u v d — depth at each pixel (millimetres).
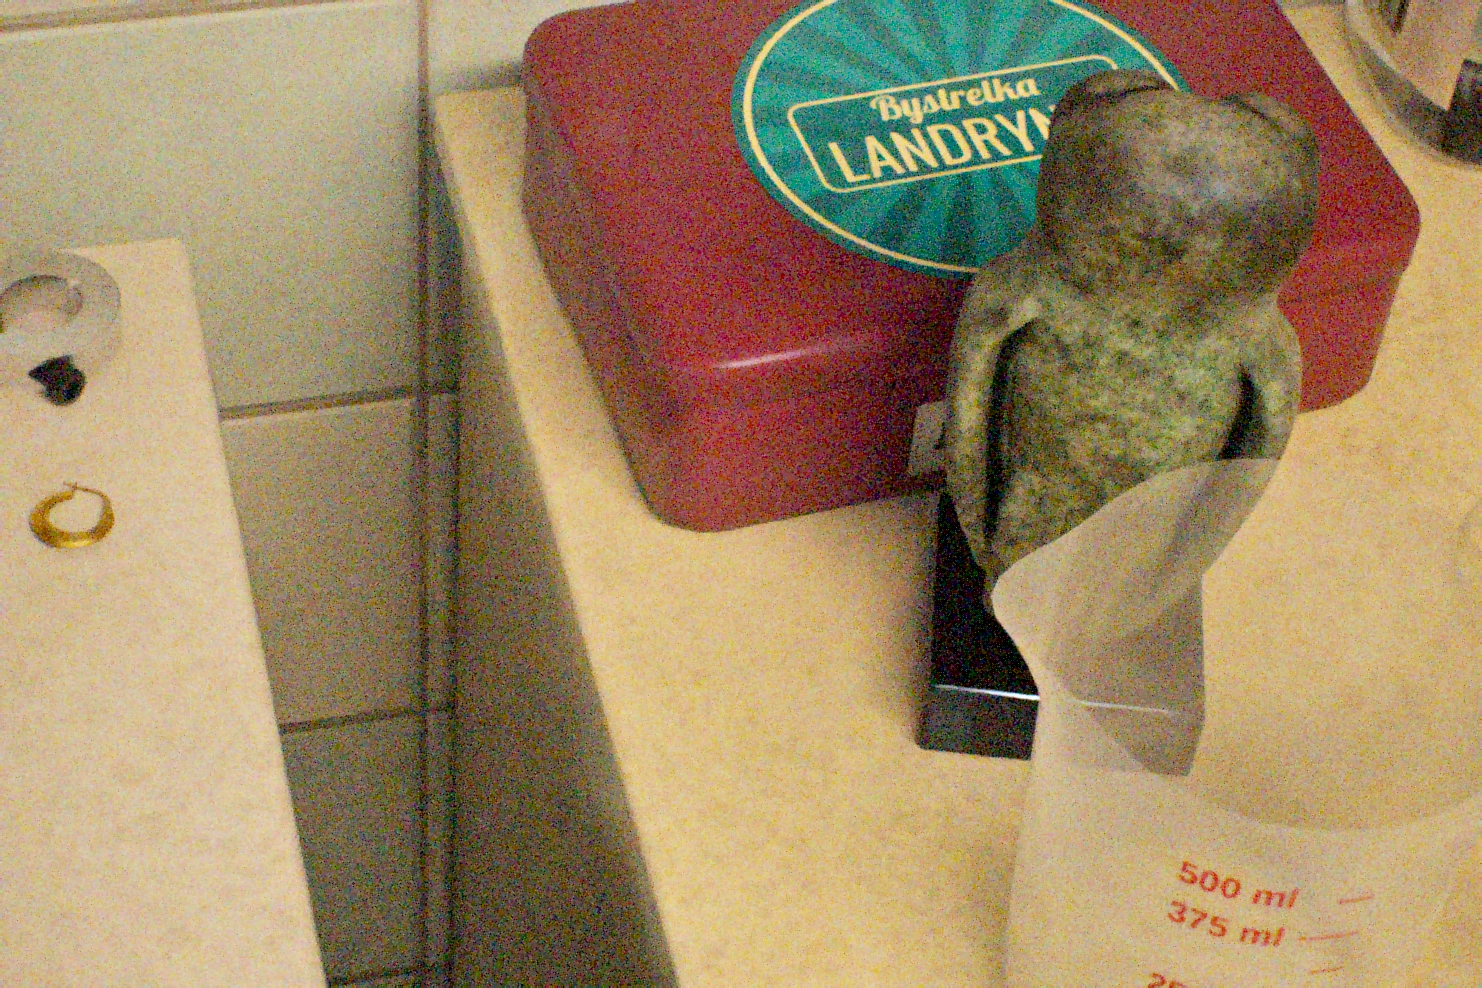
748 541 736
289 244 892
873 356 704
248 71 843
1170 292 608
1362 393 787
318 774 1071
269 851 714
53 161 849
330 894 1123
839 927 664
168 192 867
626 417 739
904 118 752
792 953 658
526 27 856
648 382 714
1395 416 782
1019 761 698
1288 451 771
